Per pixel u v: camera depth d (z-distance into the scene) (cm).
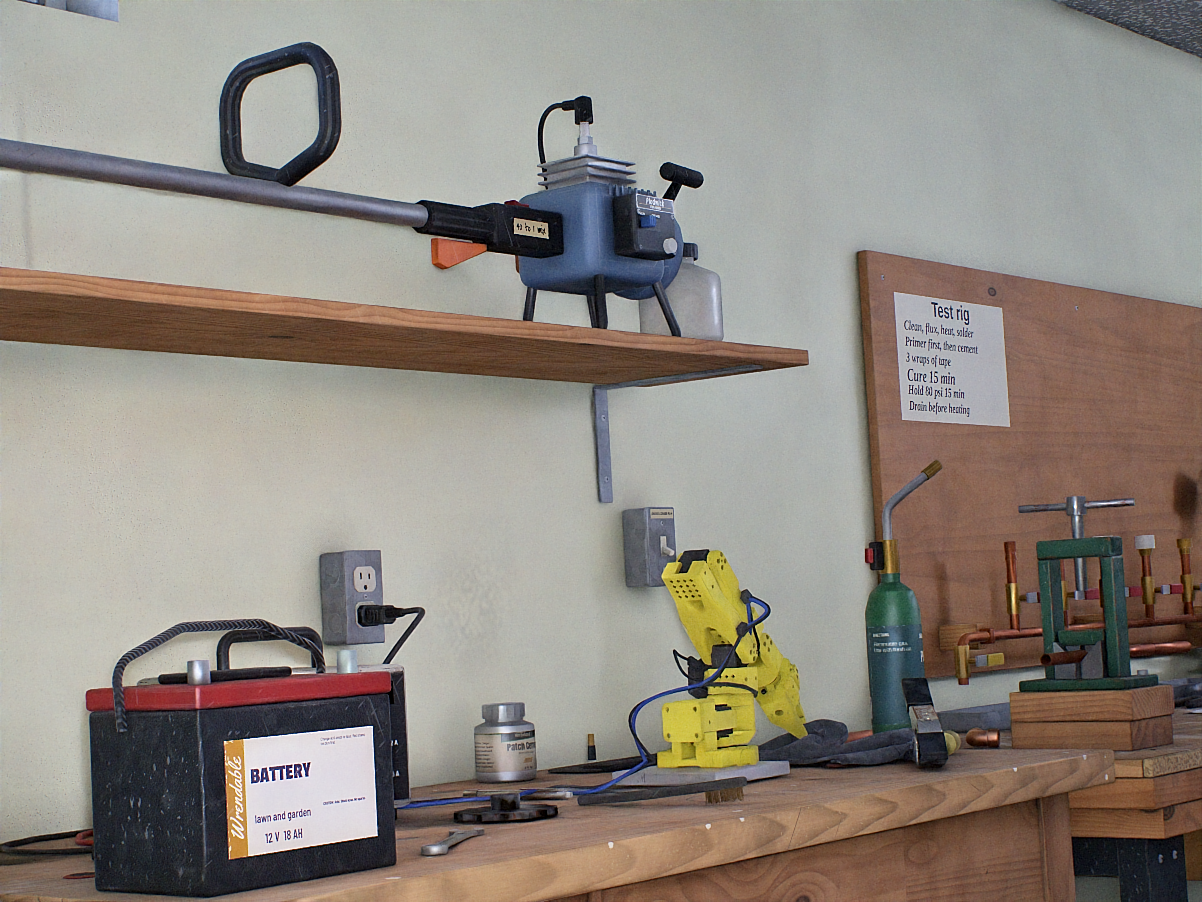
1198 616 391.5
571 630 273.9
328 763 165.3
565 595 273.6
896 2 349.4
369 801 168.3
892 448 332.6
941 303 347.7
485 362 248.3
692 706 231.8
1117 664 277.4
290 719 162.8
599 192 250.8
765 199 315.7
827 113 330.6
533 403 272.1
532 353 242.2
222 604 230.4
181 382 228.8
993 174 369.2
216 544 230.5
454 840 182.0
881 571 291.2
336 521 244.3
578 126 283.8
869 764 243.9
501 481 266.2
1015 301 366.9
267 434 237.4
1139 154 414.4
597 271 250.2
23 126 216.1
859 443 329.4
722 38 310.9
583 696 274.6
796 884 203.6
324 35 249.5
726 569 236.2
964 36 365.7
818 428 321.1
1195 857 327.6
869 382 331.1
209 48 235.9
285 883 161.2
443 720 254.7
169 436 226.9
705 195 304.3
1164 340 410.8
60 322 199.2
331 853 164.8
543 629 269.8
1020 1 382.3
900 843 218.1
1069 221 389.4
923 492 338.5
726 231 307.5
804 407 318.8
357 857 166.8
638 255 251.8
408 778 209.3
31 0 229.3
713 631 242.0
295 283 242.6
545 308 275.5
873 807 210.2
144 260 226.4
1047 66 388.1
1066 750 251.7
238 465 233.9
